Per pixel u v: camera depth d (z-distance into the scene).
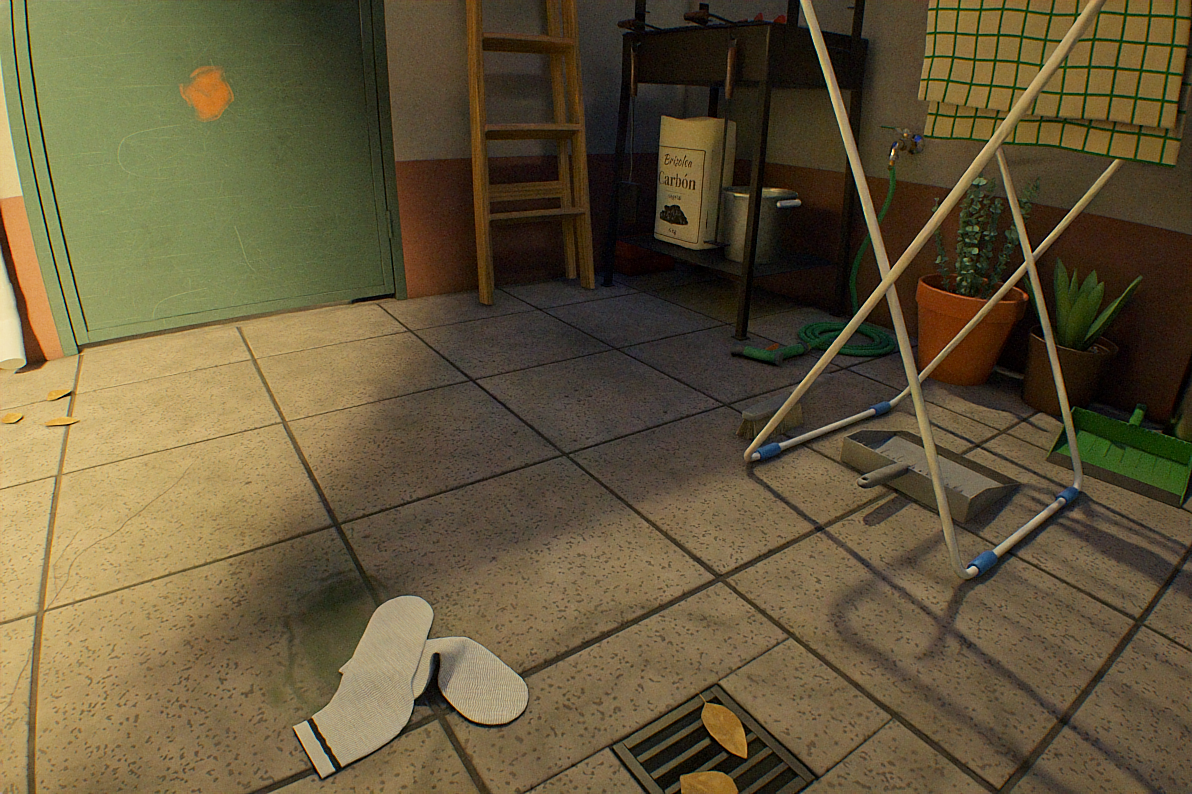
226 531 0.944
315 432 1.236
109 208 1.523
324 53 1.679
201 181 1.626
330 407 1.336
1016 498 1.076
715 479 1.116
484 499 1.044
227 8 1.508
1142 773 0.589
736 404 1.396
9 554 0.858
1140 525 0.998
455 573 0.880
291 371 1.506
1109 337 1.411
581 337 1.766
